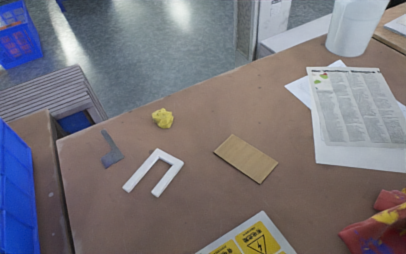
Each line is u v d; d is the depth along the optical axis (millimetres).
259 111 685
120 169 603
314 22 1424
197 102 727
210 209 522
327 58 807
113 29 2600
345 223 480
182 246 480
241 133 642
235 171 574
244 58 1599
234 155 597
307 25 1409
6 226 516
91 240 501
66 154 646
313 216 494
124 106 1840
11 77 2212
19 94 1072
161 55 2217
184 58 2158
